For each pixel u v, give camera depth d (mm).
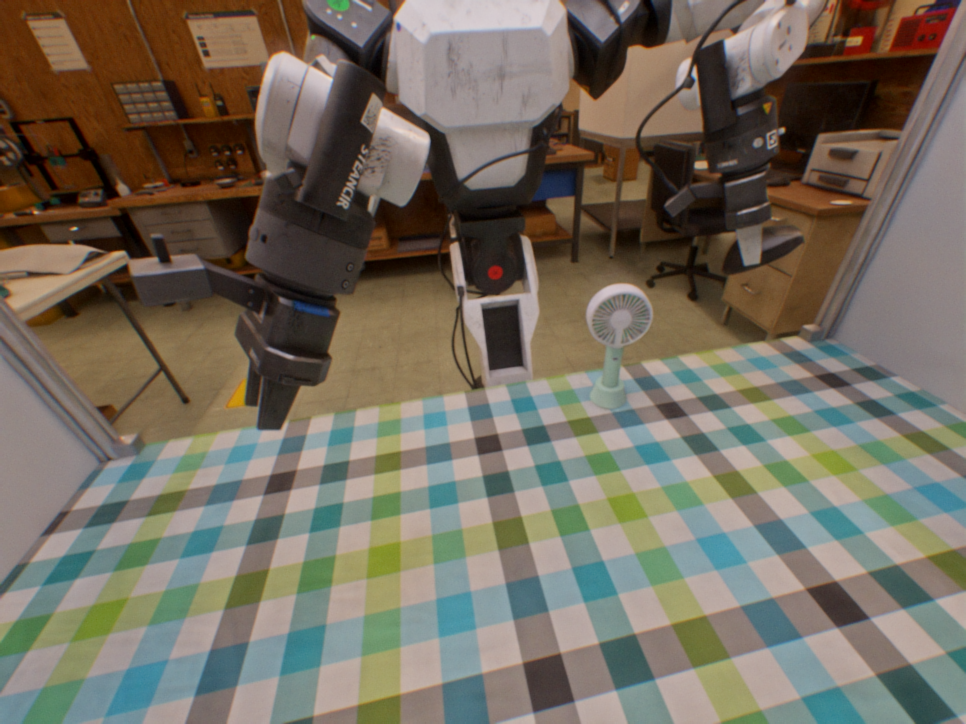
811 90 2026
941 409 657
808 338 838
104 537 547
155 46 2571
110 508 587
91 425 628
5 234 2559
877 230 711
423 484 592
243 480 617
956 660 380
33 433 567
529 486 578
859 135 1773
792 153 2382
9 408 541
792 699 364
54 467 589
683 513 527
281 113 276
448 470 611
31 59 2513
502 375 834
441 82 584
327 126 262
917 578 443
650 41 665
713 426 655
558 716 364
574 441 646
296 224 295
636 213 3516
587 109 3282
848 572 453
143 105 2558
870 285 756
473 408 727
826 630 407
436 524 535
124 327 2726
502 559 490
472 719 366
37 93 2608
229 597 470
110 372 2252
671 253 3287
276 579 485
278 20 2592
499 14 559
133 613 460
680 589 449
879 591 434
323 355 339
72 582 495
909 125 633
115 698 393
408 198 338
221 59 2656
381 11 584
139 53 2577
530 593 455
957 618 408
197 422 1845
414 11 550
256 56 2675
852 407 673
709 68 483
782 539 490
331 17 556
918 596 428
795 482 557
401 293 2927
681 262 3114
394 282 3110
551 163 2743
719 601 436
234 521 557
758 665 386
